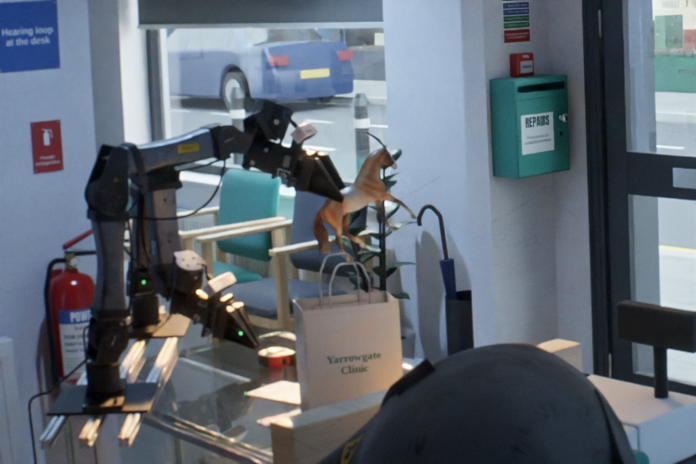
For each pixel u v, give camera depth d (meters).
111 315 2.530
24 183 3.905
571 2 5.368
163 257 2.959
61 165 3.988
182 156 2.603
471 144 5.307
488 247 5.289
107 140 7.892
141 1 7.697
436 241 6.004
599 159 5.318
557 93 5.323
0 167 3.848
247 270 6.416
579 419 0.631
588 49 5.307
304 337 2.406
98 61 7.894
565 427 0.616
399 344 2.467
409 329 5.961
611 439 0.640
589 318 5.434
